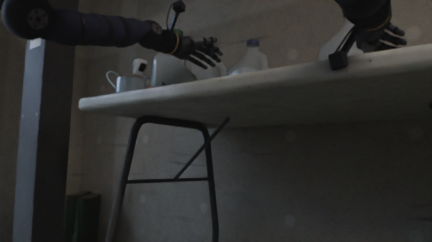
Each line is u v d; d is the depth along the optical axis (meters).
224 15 1.568
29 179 1.205
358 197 1.143
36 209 1.181
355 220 1.142
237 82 0.712
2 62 1.853
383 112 0.924
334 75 0.590
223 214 1.473
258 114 1.032
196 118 1.178
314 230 1.224
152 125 1.804
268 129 1.374
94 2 2.252
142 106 0.950
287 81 0.643
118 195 1.051
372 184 1.120
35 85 1.239
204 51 1.099
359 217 1.135
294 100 0.788
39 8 0.670
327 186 1.210
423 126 1.044
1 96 1.845
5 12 0.658
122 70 2.004
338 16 1.240
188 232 1.585
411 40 1.085
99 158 2.067
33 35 0.689
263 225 1.350
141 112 1.073
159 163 1.746
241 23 1.504
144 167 1.813
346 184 1.171
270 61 1.397
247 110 0.959
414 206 1.039
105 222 1.974
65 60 1.278
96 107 1.028
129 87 1.027
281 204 1.311
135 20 0.879
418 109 0.858
